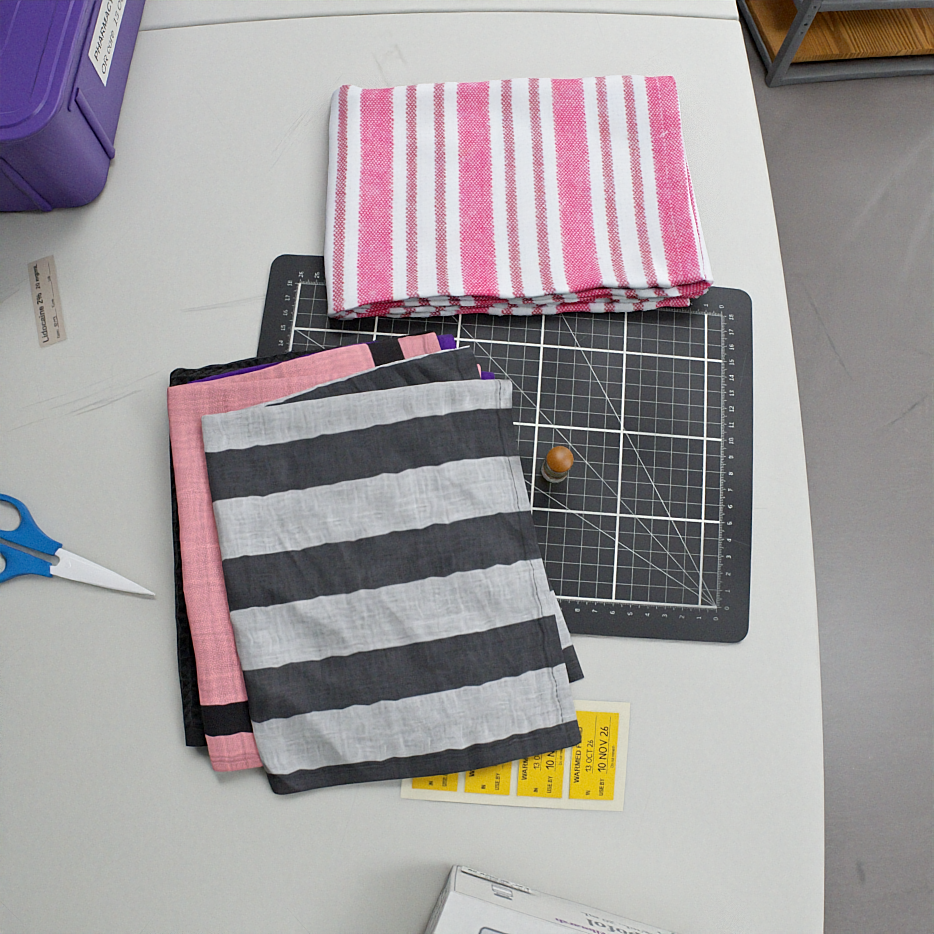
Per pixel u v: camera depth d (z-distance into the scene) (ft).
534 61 1.869
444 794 1.538
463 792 1.539
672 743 1.558
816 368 4.835
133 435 1.688
